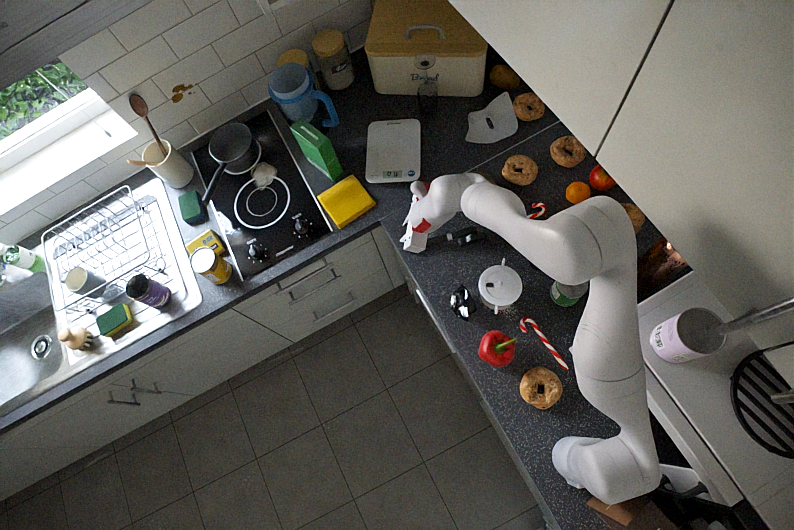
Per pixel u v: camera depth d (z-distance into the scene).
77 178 1.458
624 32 0.497
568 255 0.527
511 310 1.119
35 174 1.461
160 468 2.073
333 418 1.993
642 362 0.603
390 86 1.394
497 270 1.086
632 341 0.582
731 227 0.493
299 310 1.700
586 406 1.006
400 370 2.006
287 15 1.318
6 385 1.553
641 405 0.619
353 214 1.296
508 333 1.101
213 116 1.506
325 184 1.368
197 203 1.405
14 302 1.550
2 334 1.637
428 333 2.039
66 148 1.472
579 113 0.657
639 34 0.479
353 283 1.720
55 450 1.779
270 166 1.427
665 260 0.897
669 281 1.062
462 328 1.129
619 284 0.572
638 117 0.547
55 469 1.983
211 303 1.304
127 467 2.108
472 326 1.125
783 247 0.439
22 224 1.506
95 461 2.152
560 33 0.603
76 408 1.527
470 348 1.107
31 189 1.440
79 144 1.465
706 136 0.464
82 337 1.315
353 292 1.801
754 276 0.494
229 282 1.317
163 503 2.012
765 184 0.424
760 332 0.526
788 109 0.366
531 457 0.993
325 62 1.420
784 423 0.701
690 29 0.417
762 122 0.395
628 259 0.547
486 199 0.715
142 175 1.540
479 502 1.755
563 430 0.999
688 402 0.745
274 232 1.338
